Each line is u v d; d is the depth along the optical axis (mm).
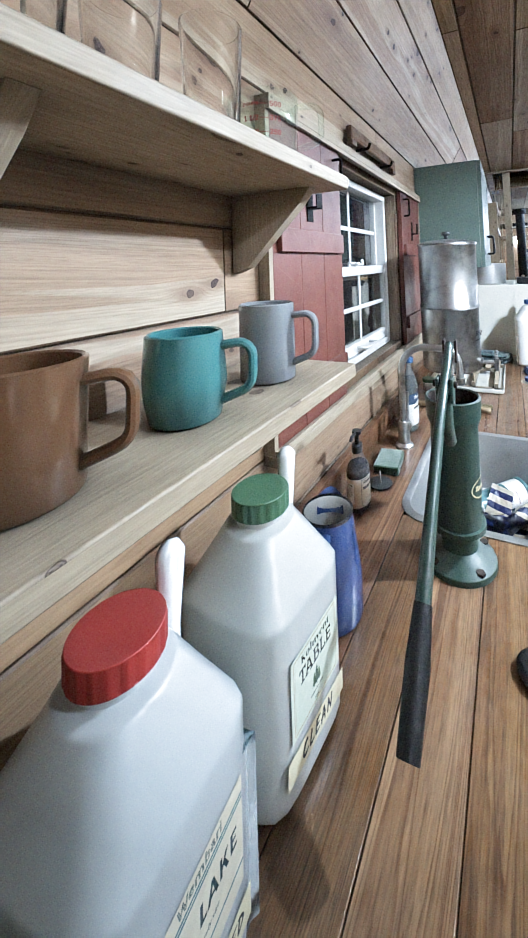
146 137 343
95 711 263
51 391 251
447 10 1358
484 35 1518
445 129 2120
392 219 1581
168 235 520
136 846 233
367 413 1171
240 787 307
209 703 302
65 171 402
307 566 442
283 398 453
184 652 312
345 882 343
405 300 1567
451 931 315
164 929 235
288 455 511
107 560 231
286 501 464
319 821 381
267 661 378
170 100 293
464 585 645
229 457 332
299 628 406
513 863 350
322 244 870
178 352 368
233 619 394
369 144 1176
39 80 236
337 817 383
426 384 1625
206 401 379
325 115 1002
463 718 462
